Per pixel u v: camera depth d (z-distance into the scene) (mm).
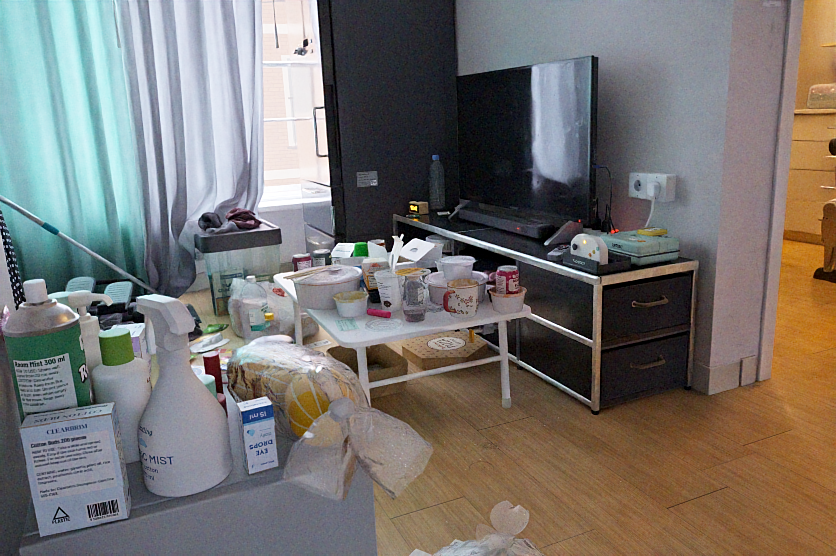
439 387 2190
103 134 3131
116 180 3302
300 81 3315
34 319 623
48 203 3179
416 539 1409
